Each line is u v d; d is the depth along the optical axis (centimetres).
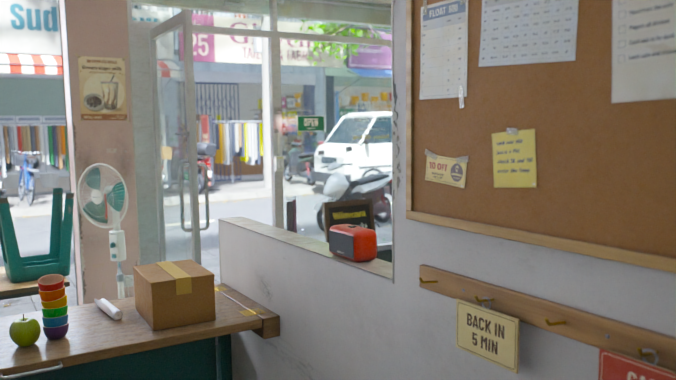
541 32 101.8
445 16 121.2
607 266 96.0
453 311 127.6
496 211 113.5
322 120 497.3
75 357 167.3
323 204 522.5
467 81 117.5
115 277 433.1
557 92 100.1
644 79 87.2
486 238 118.0
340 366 168.9
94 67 413.0
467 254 122.8
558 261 103.9
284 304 196.4
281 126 496.0
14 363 161.6
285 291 195.1
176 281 187.5
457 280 123.3
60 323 178.5
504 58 109.0
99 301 205.8
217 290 229.9
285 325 196.9
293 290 190.2
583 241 97.9
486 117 113.9
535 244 105.5
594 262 98.0
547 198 103.4
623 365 90.7
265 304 209.2
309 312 182.2
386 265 159.2
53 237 351.2
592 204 96.0
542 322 105.6
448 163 123.6
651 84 86.4
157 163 445.8
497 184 112.6
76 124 410.6
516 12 106.0
